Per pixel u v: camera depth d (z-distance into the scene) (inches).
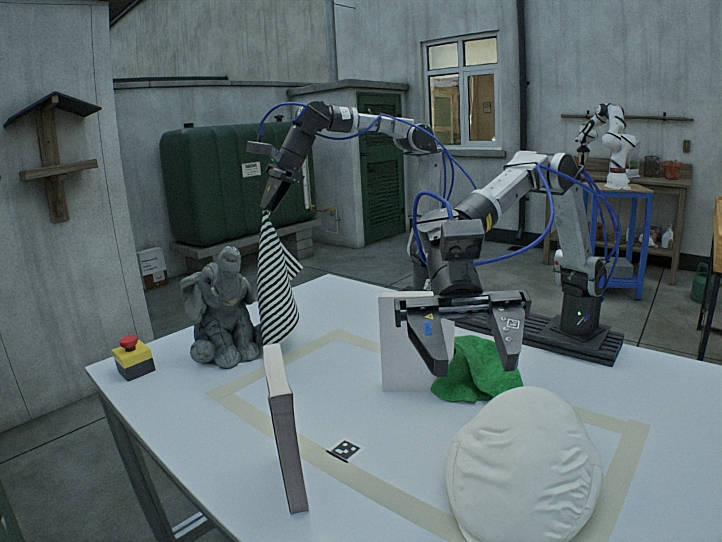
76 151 76.77
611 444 23.38
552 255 166.60
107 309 86.61
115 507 55.72
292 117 197.65
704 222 132.06
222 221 147.06
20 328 72.47
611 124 115.19
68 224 77.90
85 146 78.00
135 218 150.30
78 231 79.70
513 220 182.22
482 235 17.06
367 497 21.53
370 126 36.87
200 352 34.68
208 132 138.12
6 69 63.08
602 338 33.28
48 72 69.22
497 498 18.28
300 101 191.64
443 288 18.80
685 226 136.96
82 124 76.66
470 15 169.20
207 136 137.52
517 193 24.89
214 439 26.43
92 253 82.62
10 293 70.37
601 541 17.04
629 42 132.91
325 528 19.61
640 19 127.80
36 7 64.36
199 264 156.27
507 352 15.85
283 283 36.81
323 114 34.69
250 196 154.32
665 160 136.32
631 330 101.50
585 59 145.14
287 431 19.15
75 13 70.28
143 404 30.14
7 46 62.25
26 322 73.34
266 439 26.44
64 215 76.37
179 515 55.39
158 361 36.58
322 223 202.05
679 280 131.16
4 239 68.39
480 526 17.98
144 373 34.22
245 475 23.30
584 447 19.48
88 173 79.47
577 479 18.32
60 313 78.70
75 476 61.18
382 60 204.04
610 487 20.17
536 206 173.87
